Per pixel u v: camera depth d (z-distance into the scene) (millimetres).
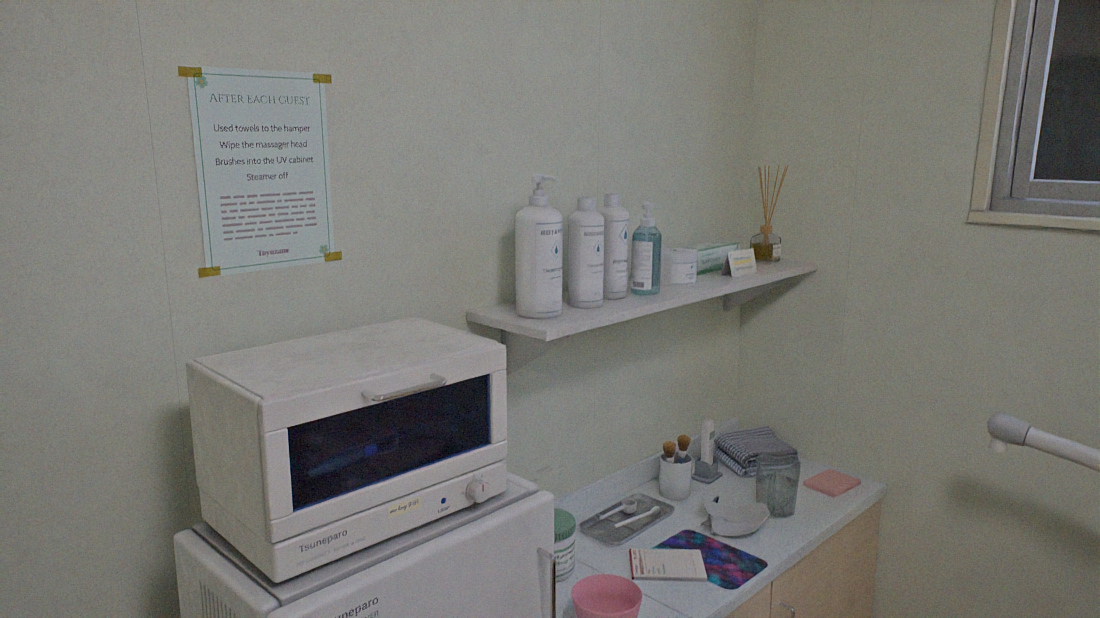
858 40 1953
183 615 1108
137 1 1077
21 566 1084
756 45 2139
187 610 1094
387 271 1420
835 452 2160
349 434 1217
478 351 1112
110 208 1091
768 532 1819
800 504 1953
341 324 1370
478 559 1117
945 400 1940
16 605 1088
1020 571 1886
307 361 1056
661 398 2083
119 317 1120
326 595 955
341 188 1331
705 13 1961
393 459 1132
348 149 1329
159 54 1105
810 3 2022
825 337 2128
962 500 1950
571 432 1846
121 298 1118
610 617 1405
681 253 1792
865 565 2072
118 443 1145
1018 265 1788
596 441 1917
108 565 1162
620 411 1966
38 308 1050
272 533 939
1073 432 1766
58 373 1078
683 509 1923
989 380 1866
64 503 1109
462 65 1467
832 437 2159
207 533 1093
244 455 958
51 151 1034
